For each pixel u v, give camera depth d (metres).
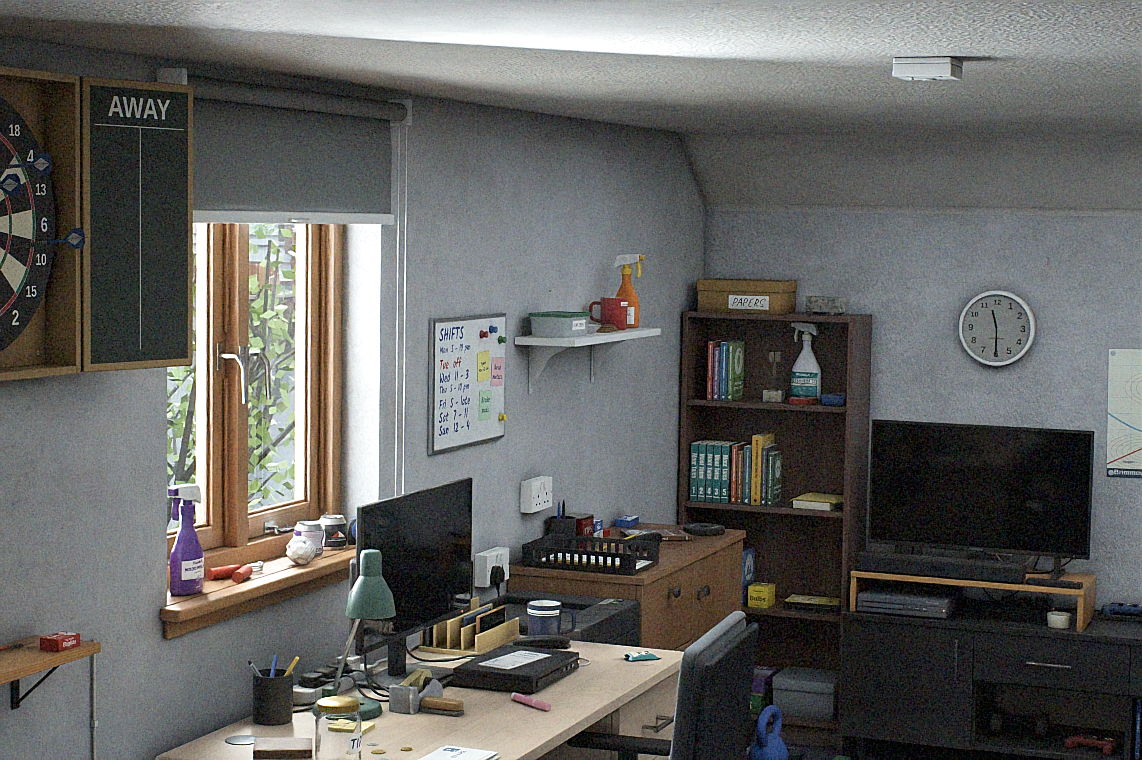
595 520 5.992
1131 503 6.522
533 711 4.125
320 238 4.725
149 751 3.916
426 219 4.948
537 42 3.361
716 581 5.977
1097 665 6.192
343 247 4.764
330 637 4.584
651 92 4.613
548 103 5.117
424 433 4.992
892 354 6.785
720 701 3.739
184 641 4.015
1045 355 6.593
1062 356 6.573
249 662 3.988
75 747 3.688
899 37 3.163
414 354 4.920
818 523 6.901
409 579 4.305
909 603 6.416
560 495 5.855
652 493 6.610
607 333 5.741
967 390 6.698
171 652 3.972
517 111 5.437
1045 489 6.415
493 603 5.237
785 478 6.934
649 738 4.196
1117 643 6.158
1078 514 6.381
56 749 3.635
